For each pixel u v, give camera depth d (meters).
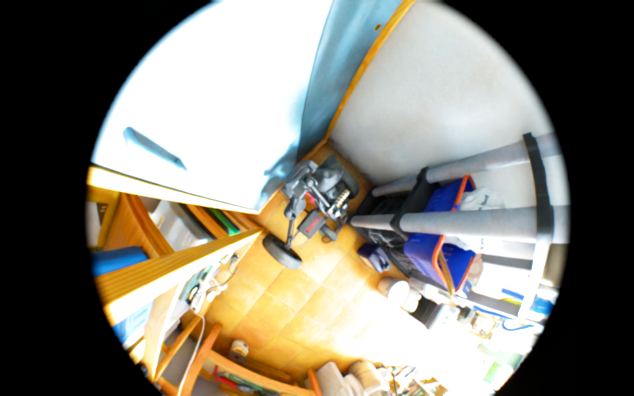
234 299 0.966
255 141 0.349
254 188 0.614
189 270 0.182
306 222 0.855
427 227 0.456
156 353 0.113
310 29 0.133
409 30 0.202
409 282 1.349
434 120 0.477
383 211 0.980
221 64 0.101
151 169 0.115
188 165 0.192
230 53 0.095
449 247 0.624
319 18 0.113
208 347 0.605
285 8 0.068
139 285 0.065
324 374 1.009
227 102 0.171
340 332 1.176
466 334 1.965
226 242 0.359
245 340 0.956
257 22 0.072
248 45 0.102
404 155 0.774
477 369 2.006
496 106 0.211
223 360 0.606
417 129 0.580
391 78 0.439
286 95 0.288
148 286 0.078
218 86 0.130
